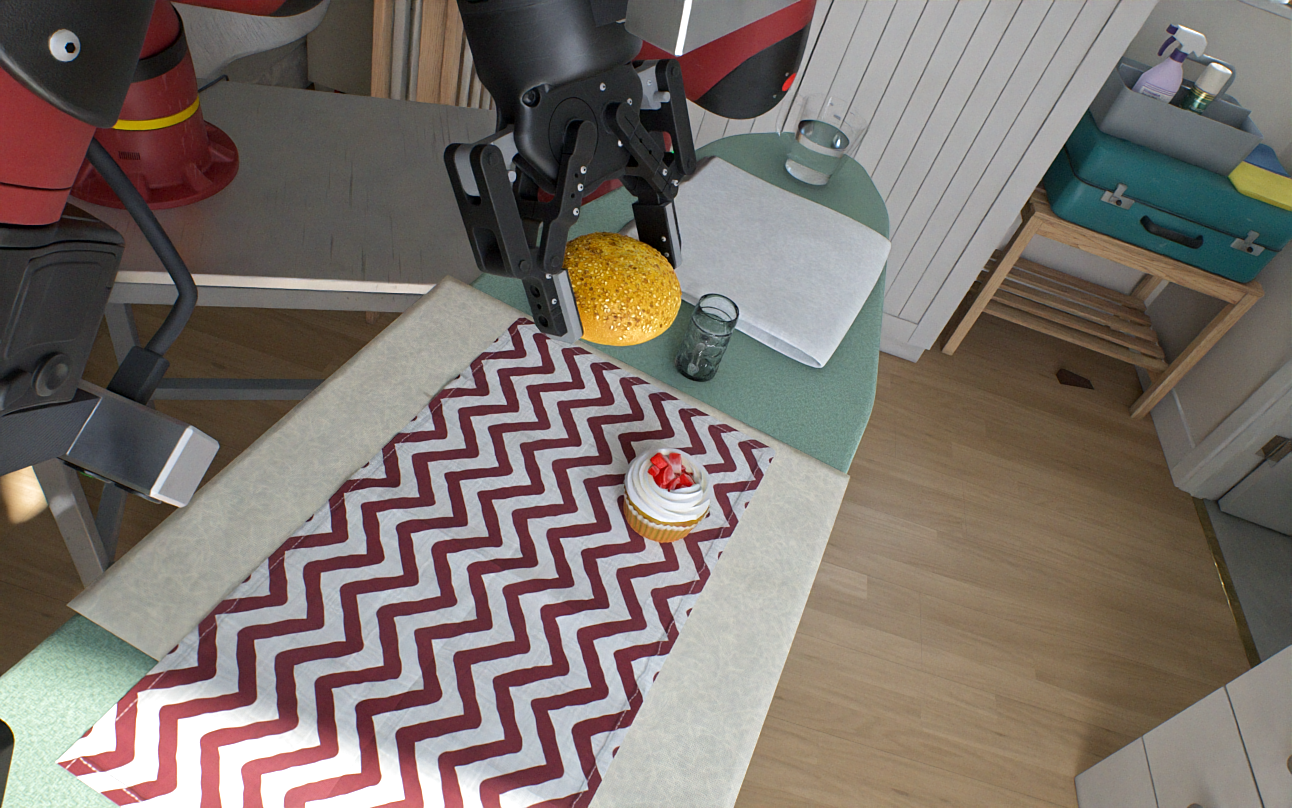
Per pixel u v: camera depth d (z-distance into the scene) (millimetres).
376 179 1107
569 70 344
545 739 503
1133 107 1971
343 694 489
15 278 180
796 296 859
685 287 825
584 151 373
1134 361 2407
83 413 261
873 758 1536
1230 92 2276
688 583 605
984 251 2084
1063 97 1804
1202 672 1882
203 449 279
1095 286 2648
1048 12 1704
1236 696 1302
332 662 500
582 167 377
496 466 632
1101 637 1877
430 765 475
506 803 472
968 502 2064
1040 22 1720
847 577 1809
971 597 1859
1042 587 1934
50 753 431
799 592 627
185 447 268
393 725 485
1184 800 1334
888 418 2203
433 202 1104
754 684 565
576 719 516
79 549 1196
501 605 555
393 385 661
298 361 1822
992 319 2665
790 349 818
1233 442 2176
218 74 2051
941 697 1663
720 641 581
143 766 437
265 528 550
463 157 346
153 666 474
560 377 713
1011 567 1952
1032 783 1583
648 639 564
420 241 1043
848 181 1094
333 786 455
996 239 2056
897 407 2243
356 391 648
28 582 1357
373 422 632
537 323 407
